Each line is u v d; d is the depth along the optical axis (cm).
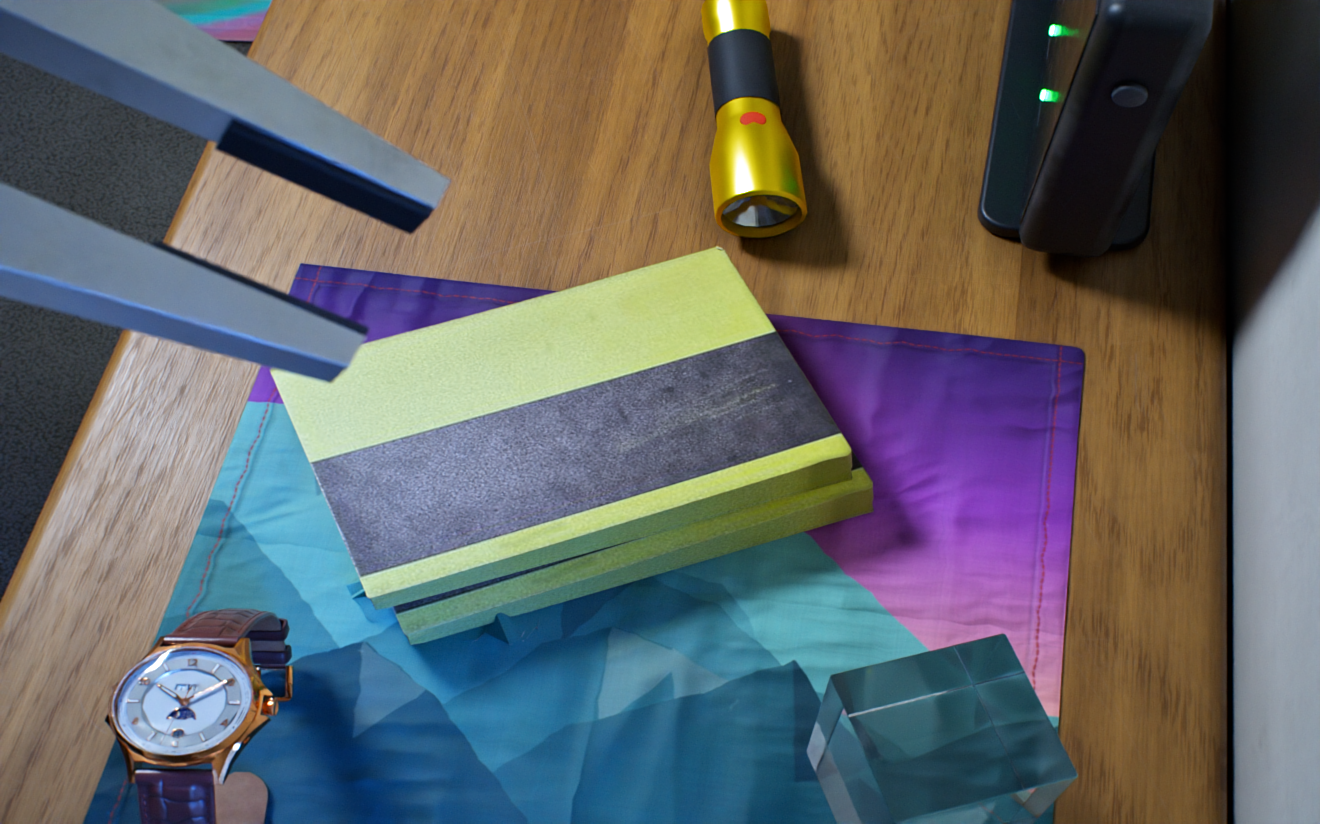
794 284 63.4
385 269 63.5
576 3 71.6
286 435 59.3
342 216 64.9
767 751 53.0
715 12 68.1
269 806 51.8
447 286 63.0
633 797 52.1
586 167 66.5
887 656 54.9
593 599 55.9
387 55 69.7
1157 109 54.2
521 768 52.6
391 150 25.3
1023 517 57.9
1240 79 69.0
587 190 65.8
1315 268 54.1
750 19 67.7
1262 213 61.9
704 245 64.4
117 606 55.5
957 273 63.8
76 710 53.5
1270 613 52.7
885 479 58.7
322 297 62.6
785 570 56.6
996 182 65.4
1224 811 52.6
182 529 57.2
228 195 65.4
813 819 51.8
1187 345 62.2
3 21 23.4
